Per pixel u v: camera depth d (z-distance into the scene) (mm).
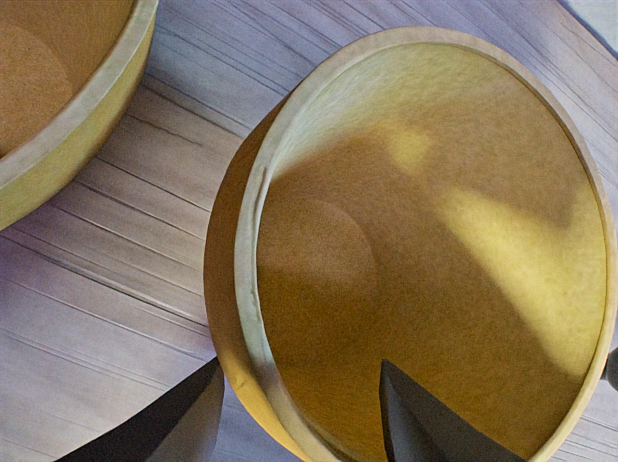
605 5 341
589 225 141
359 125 155
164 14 198
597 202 138
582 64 317
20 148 76
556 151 141
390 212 203
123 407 175
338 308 213
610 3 337
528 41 294
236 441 191
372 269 222
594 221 140
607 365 257
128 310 180
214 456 187
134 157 187
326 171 188
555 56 304
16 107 168
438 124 155
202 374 108
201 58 203
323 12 231
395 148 171
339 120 145
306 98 99
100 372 174
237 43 211
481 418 139
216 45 206
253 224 92
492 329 165
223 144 203
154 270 186
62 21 156
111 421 173
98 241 179
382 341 202
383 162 180
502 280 168
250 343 89
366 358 198
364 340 210
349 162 182
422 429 87
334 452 93
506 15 288
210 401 105
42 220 171
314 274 210
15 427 159
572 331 141
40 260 169
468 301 178
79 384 170
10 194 80
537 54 296
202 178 198
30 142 76
